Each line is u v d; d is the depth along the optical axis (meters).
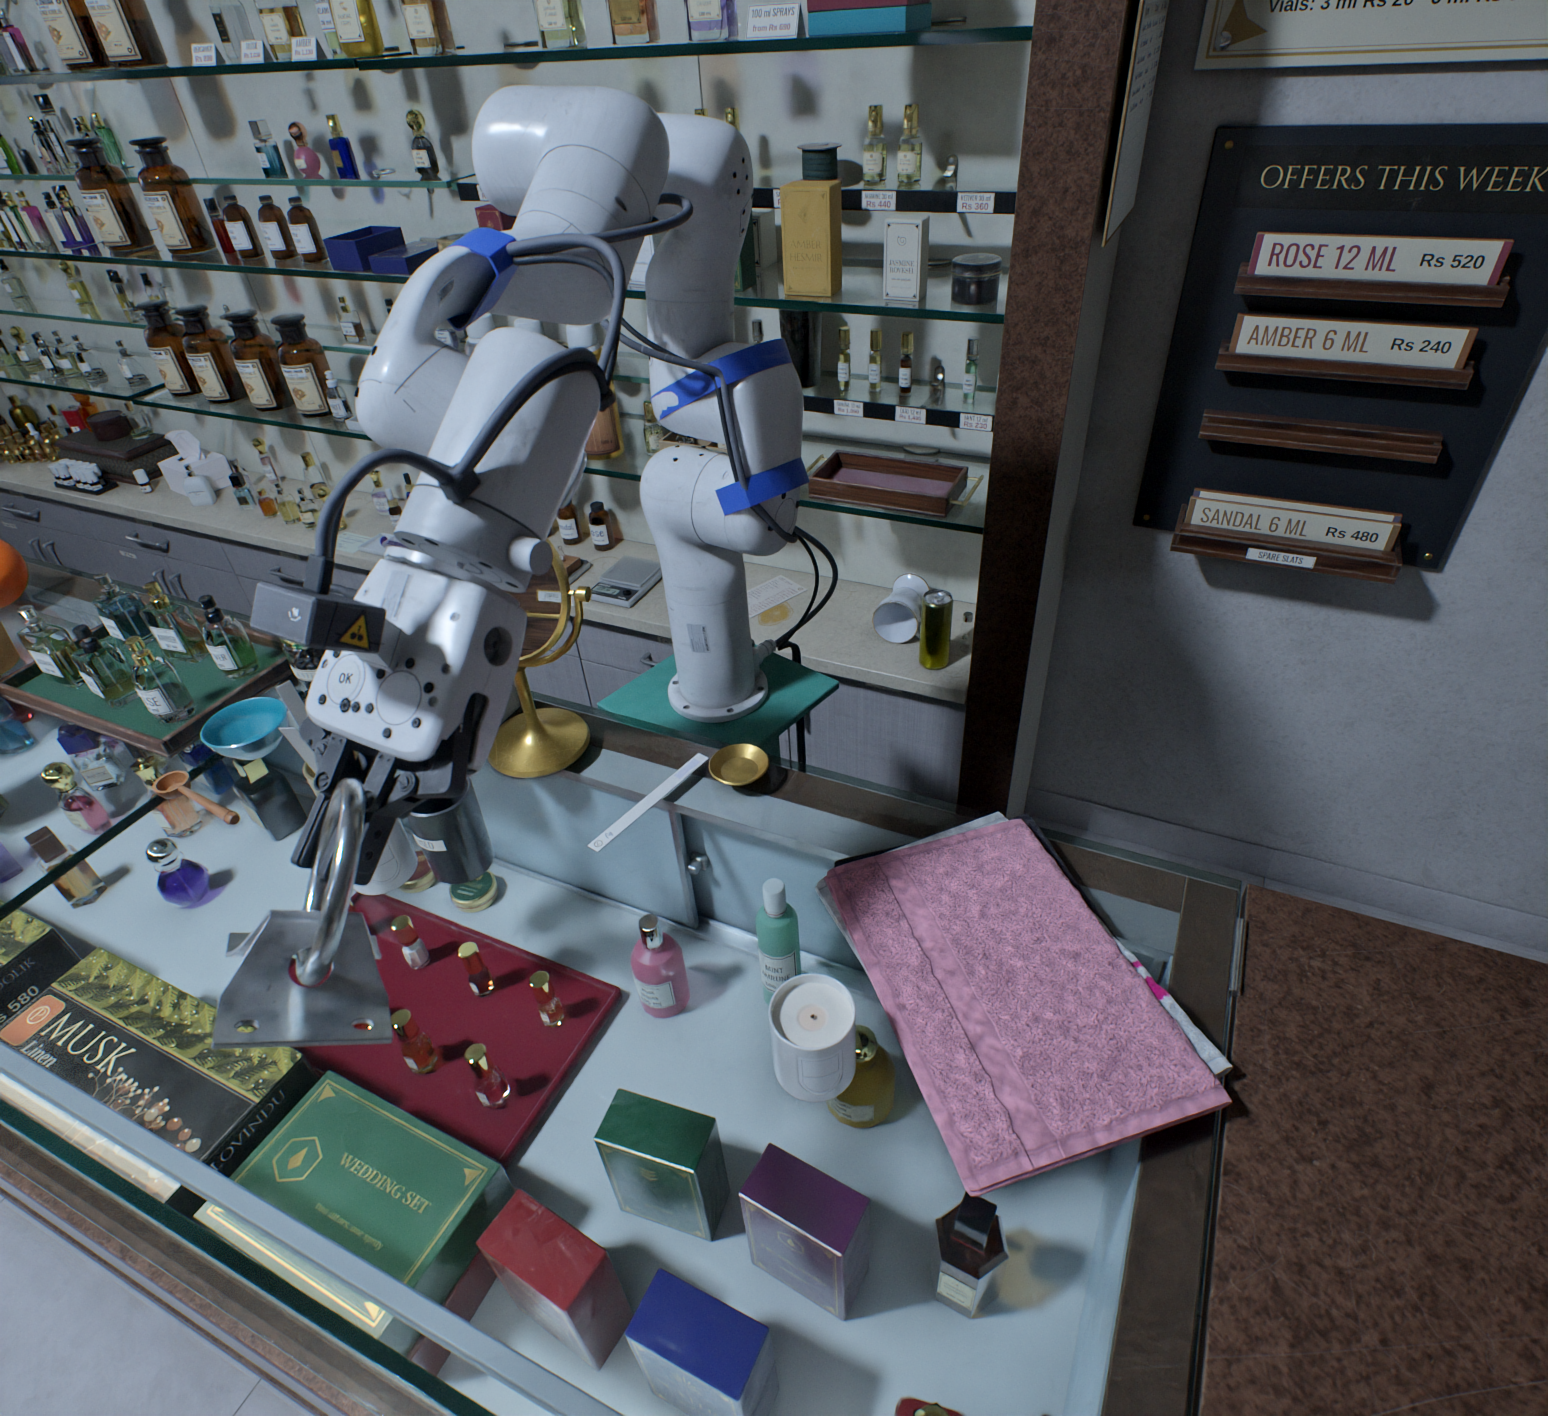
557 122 0.634
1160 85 1.166
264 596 0.423
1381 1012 0.635
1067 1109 0.567
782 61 1.329
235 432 2.394
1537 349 1.151
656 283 0.832
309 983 0.416
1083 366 1.258
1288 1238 0.527
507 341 0.487
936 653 1.557
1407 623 1.430
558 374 0.482
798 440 0.894
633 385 1.775
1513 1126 0.569
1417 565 1.360
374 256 1.551
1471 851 1.614
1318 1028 0.628
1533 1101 0.580
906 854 0.740
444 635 0.468
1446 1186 0.544
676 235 0.809
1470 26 1.007
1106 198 1.106
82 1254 1.394
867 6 1.049
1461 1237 0.522
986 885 0.710
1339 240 1.144
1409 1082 0.595
